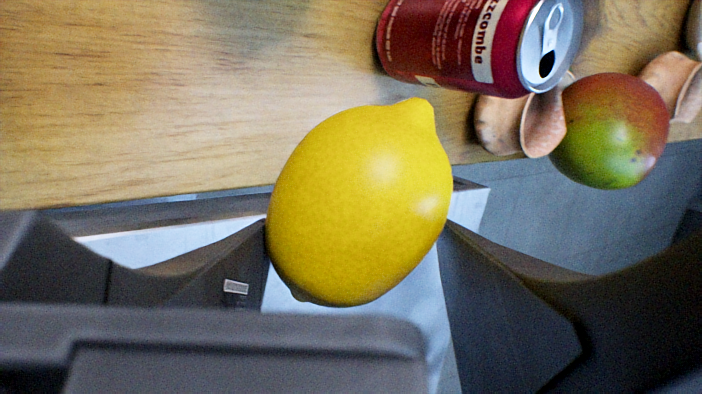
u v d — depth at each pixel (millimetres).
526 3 237
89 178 264
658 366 50
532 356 80
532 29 242
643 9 503
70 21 230
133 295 69
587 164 401
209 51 272
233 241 121
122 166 271
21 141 239
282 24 290
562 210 2559
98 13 235
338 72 326
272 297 347
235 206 332
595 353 62
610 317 58
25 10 219
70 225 274
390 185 118
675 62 513
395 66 319
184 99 275
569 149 412
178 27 258
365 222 120
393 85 357
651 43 540
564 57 269
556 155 430
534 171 2250
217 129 294
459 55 266
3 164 239
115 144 264
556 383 74
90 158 260
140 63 255
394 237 122
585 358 65
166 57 261
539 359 77
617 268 3352
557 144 425
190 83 274
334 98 333
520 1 238
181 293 84
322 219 123
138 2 243
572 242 2785
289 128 322
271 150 321
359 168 119
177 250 289
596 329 62
